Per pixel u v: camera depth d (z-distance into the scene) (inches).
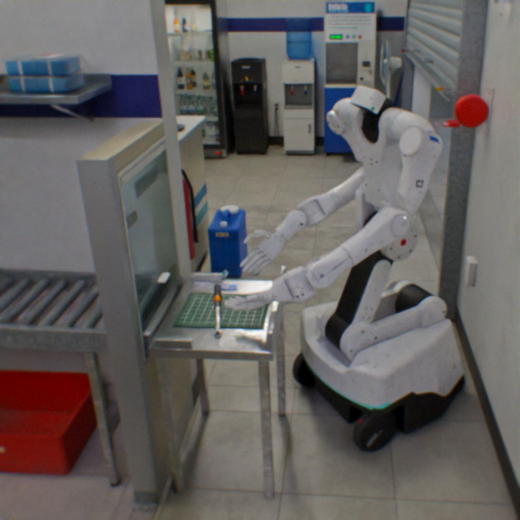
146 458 72.69
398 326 86.15
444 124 91.89
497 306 84.05
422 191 69.00
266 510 74.61
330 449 84.40
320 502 75.66
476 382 96.28
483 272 92.76
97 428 89.10
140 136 66.60
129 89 73.50
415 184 68.54
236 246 131.93
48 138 76.97
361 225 83.54
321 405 93.37
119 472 80.85
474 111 90.06
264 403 70.18
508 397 77.74
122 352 66.44
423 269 138.33
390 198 77.07
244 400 94.77
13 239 83.53
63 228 82.17
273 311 69.98
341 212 174.59
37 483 79.25
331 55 226.45
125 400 69.22
